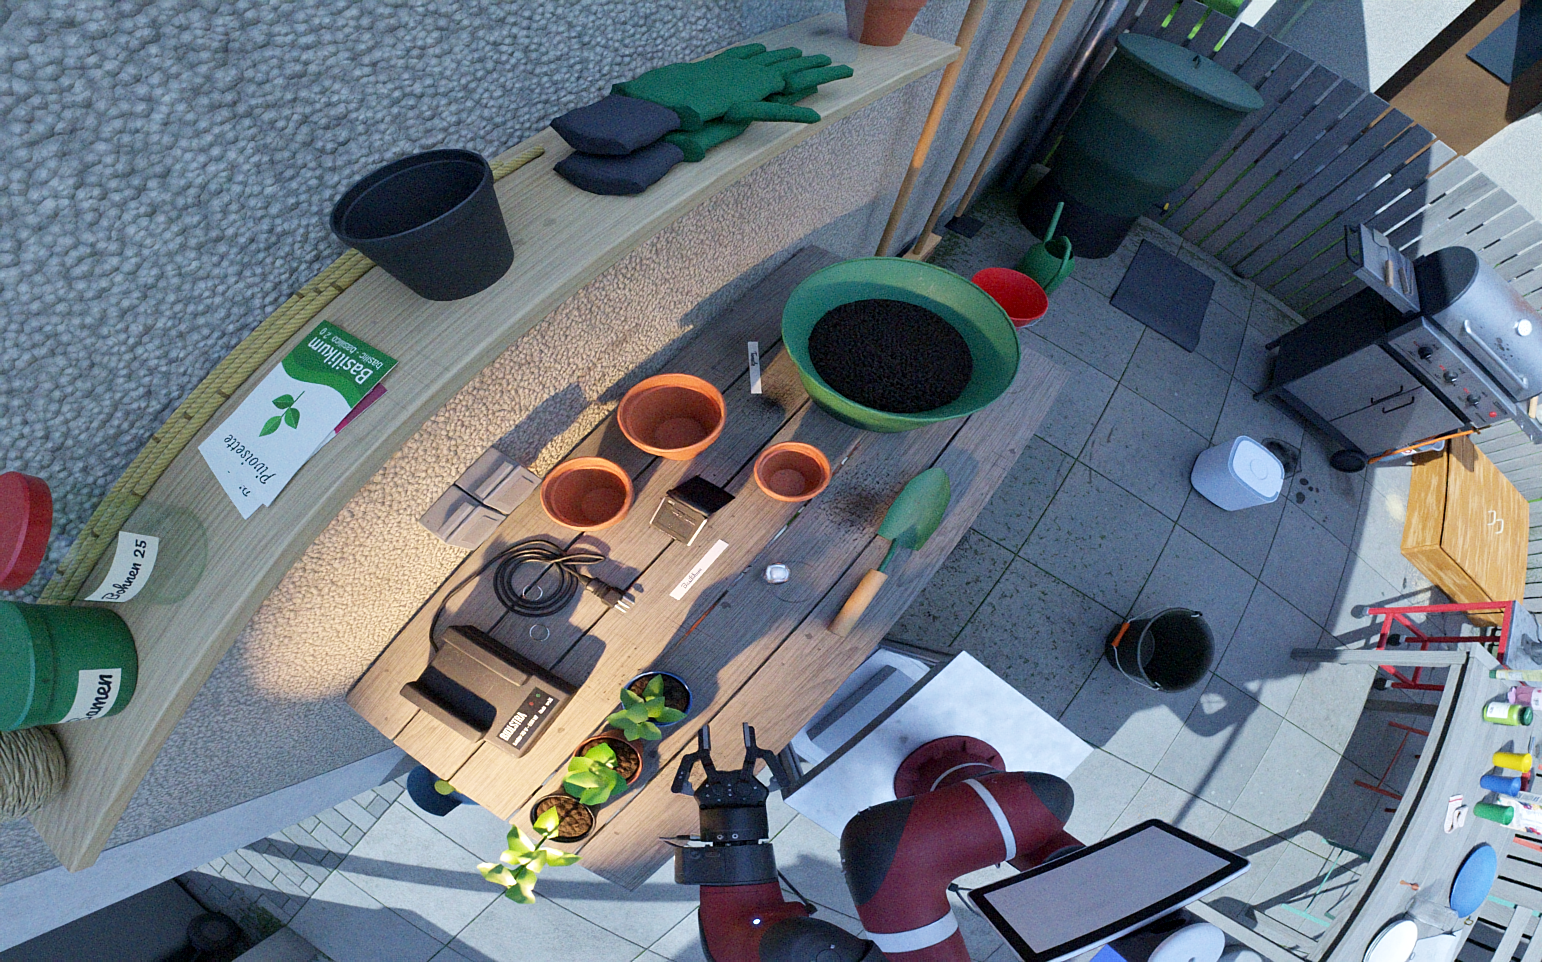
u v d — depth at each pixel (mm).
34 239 125
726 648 734
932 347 787
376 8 170
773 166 652
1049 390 871
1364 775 1339
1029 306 1755
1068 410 1810
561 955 1192
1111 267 2055
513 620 738
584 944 1212
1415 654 1018
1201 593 1604
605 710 702
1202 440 1792
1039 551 1648
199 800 474
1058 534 1666
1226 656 1530
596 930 1233
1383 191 1205
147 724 196
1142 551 1651
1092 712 1480
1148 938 271
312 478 245
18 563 123
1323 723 1428
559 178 314
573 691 678
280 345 270
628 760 619
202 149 166
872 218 1170
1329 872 1134
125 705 196
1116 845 437
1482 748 722
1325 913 1130
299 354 263
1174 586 1613
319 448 249
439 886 1254
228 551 231
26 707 135
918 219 1532
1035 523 1677
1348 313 1441
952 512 800
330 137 220
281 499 241
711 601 754
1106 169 1547
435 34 209
